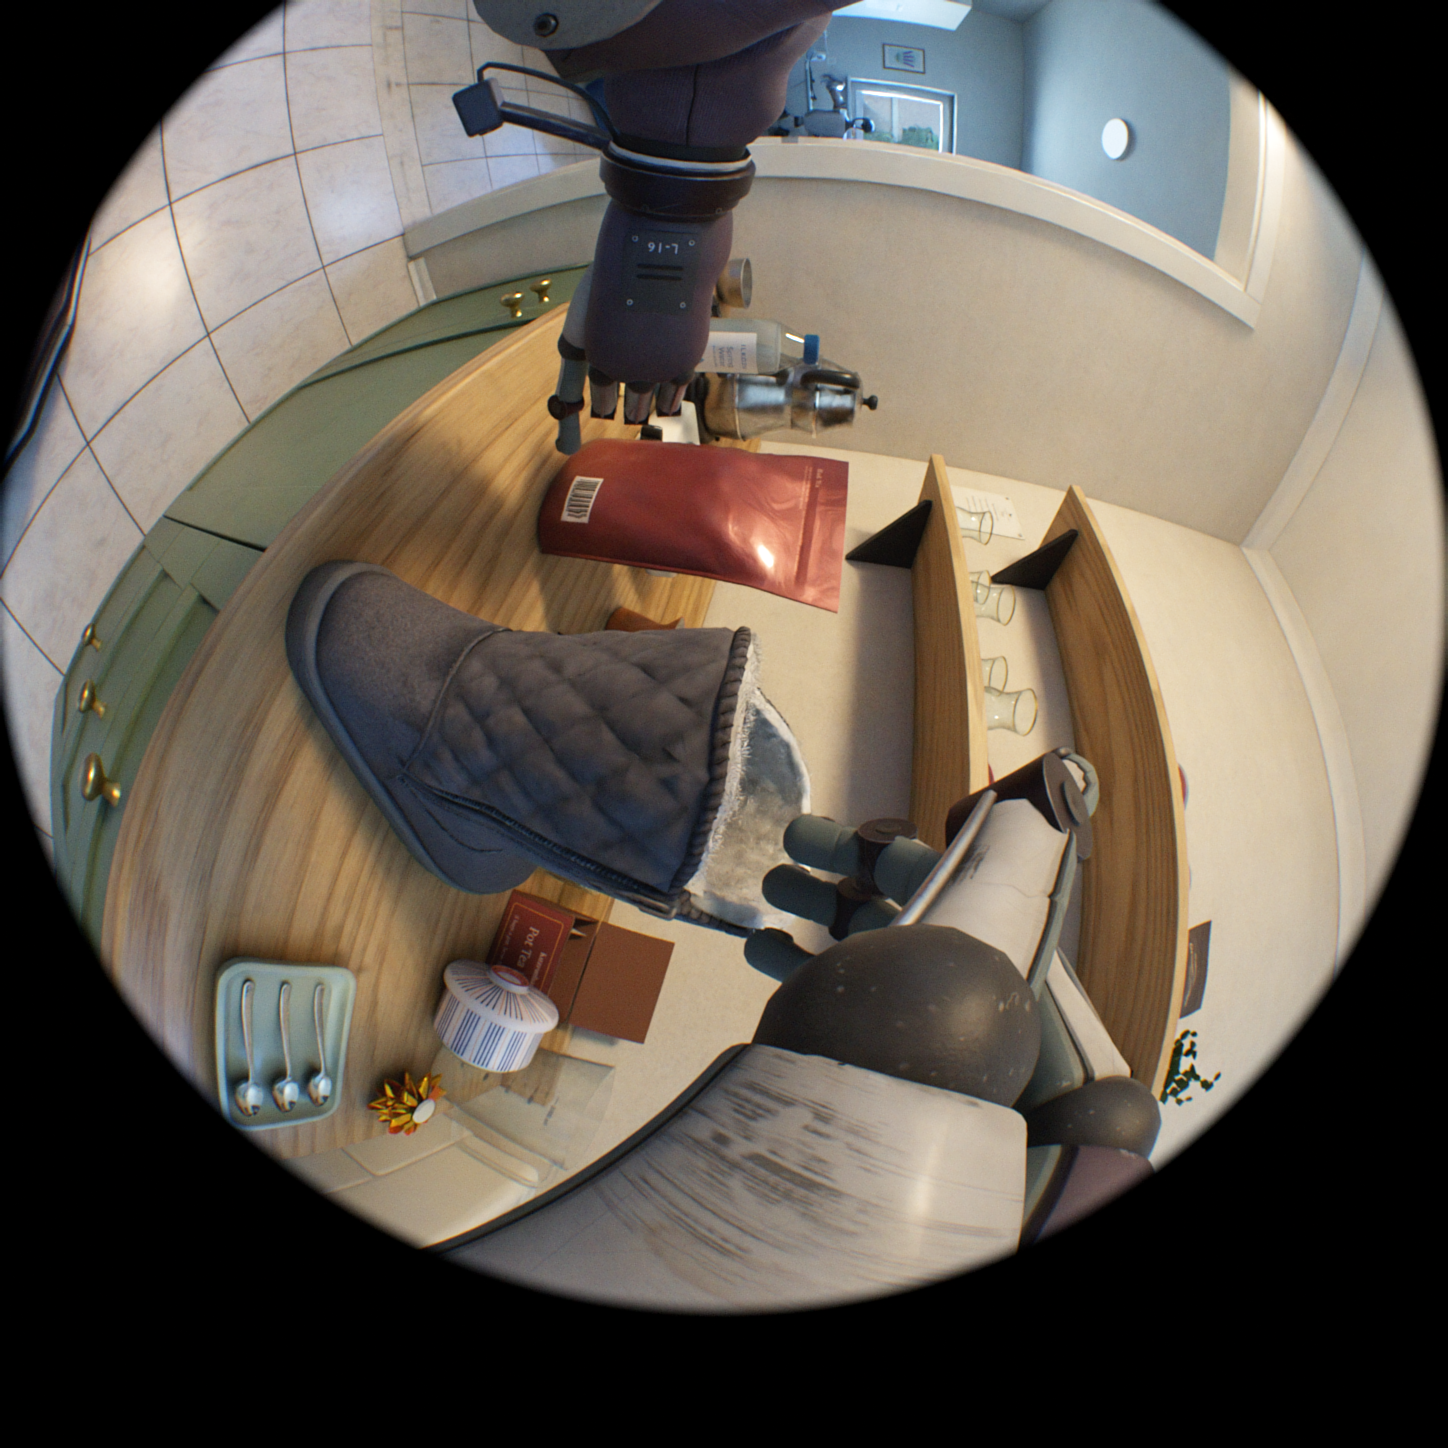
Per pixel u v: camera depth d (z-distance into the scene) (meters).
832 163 0.530
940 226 0.573
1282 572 0.565
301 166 0.329
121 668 0.120
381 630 0.134
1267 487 0.569
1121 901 0.283
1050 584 0.680
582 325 0.191
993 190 0.472
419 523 0.217
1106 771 0.412
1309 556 0.446
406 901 0.198
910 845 0.076
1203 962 0.172
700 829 0.091
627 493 0.332
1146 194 0.799
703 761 0.094
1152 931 0.210
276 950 0.089
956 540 0.540
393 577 0.163
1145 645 0.401
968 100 1.624
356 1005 0.124
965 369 0.779
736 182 0.124
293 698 0.139
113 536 0.225
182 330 0.270
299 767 0.138
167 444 0.320
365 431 0.277
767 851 0.172
